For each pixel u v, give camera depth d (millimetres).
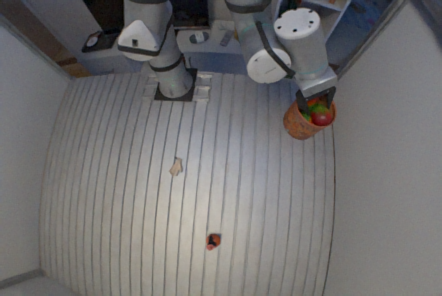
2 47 356
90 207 688
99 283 603
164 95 777
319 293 599
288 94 807
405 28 293
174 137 761
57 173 721
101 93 825
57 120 790
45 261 611
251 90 811
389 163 410
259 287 617
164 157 741
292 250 652
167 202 700
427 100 269
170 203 710
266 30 352
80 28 1303
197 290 615
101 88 827
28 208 595
